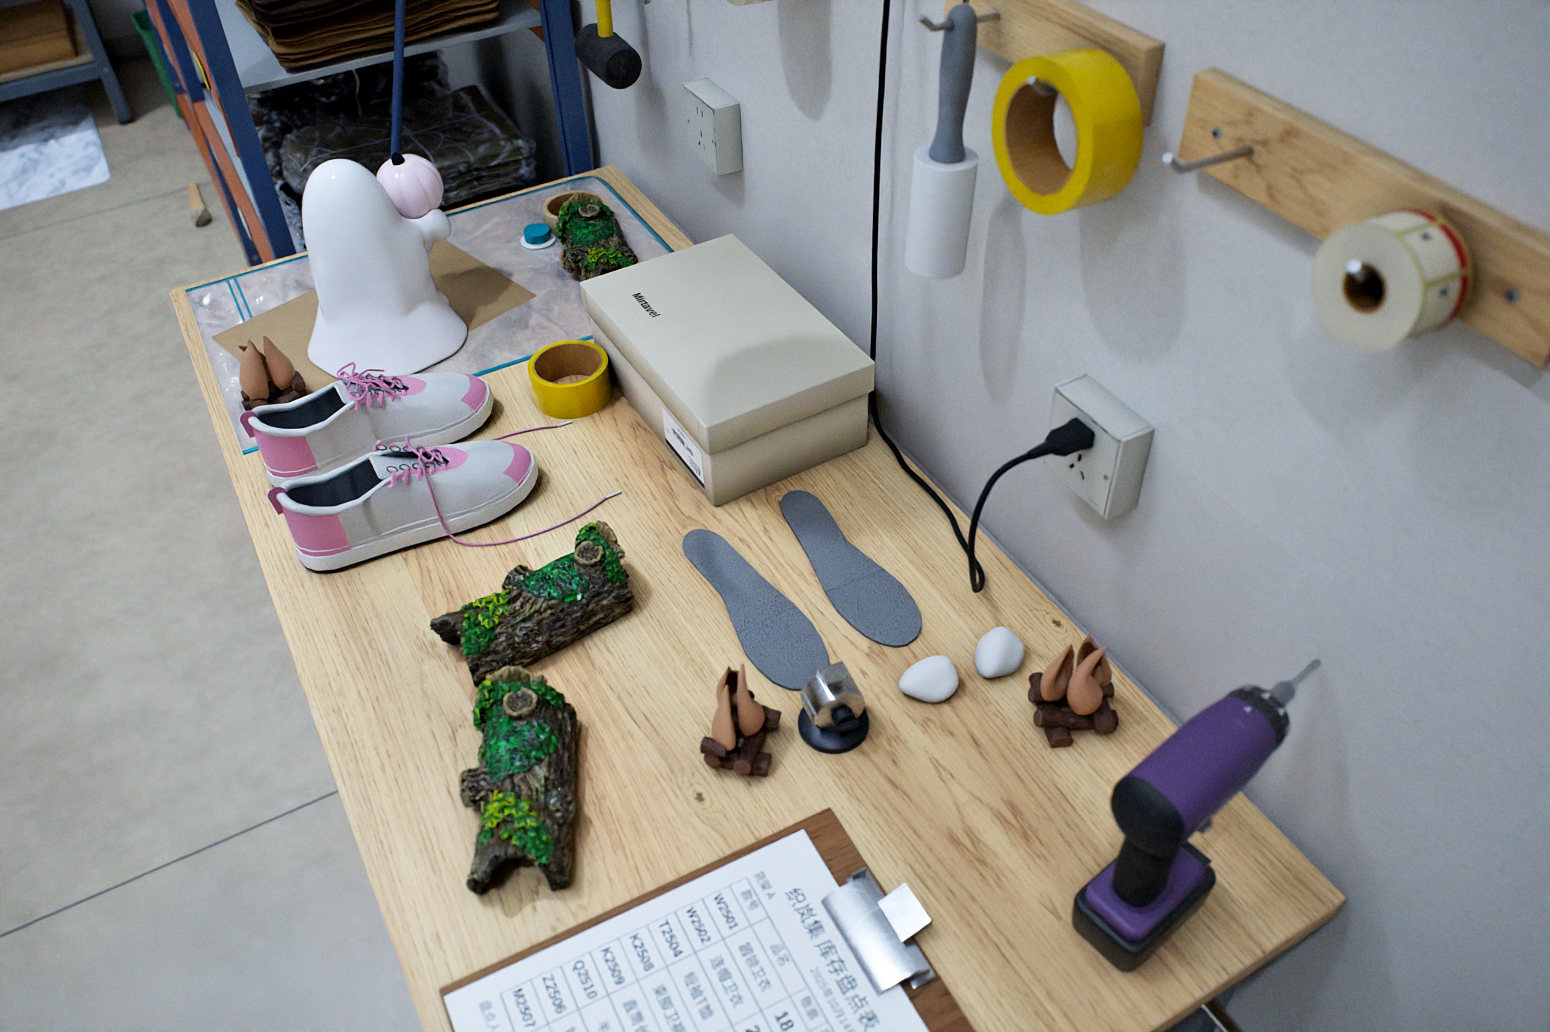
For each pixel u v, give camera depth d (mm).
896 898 908
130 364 2841
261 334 1506
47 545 2392
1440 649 778
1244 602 935
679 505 1258
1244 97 738
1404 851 873
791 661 1098
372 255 1356
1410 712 821
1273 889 924
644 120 1696
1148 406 954
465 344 1479
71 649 2188
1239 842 955
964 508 1280
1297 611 886
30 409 2723
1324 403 792
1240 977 889
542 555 1209
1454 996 878
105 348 2893
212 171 3296
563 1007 863
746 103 1392
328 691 1088
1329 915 918
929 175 964
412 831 980
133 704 2092
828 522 1230
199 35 1532
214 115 2564
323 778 1972
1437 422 719
